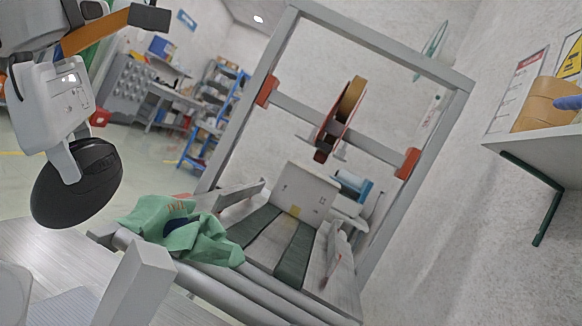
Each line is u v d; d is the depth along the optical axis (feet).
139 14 1.184
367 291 6.442
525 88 4.053
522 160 2.466
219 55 29.974
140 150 16.668
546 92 2.180
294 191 5.726
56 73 1.146
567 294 1.885
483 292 2.924
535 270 2.365
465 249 3.674
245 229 3.856
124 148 15.564
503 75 5.120
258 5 23.025
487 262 3.118
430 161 4.297
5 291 0.879
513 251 2.794
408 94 10.100
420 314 3.899
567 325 1.758
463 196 4.446
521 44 4.842
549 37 3.846
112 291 1.351
